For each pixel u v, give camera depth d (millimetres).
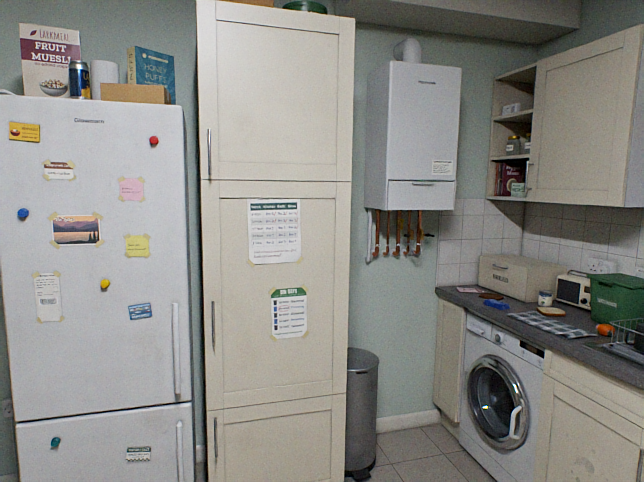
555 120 2073
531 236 2650
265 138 1616
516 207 2683
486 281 2569
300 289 1738
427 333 2638
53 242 1431
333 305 1790
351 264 2430
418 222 2444
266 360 1741
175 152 1500
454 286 2616
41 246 1424
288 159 1651
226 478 1764
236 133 1584
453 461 2365
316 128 1665
